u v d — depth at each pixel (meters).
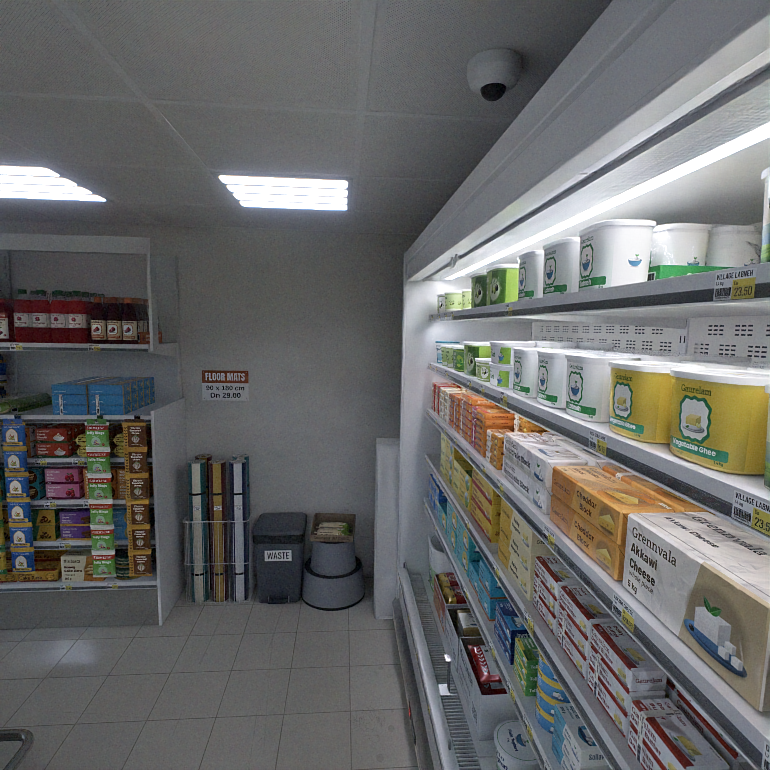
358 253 3.180
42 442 2.670
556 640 1.114
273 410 3.259
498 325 2.703
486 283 1.769
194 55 1.125
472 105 1.350
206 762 1.952
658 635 0.718
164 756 1.975
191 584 3.074
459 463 2.076
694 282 0.650
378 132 1.547
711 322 1.398
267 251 3.132
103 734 2.075
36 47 1.104
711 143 0.670
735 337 1.312
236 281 3.139
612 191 0.906
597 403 0.982
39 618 2.771
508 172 1.033
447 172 1.929
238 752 2.000
